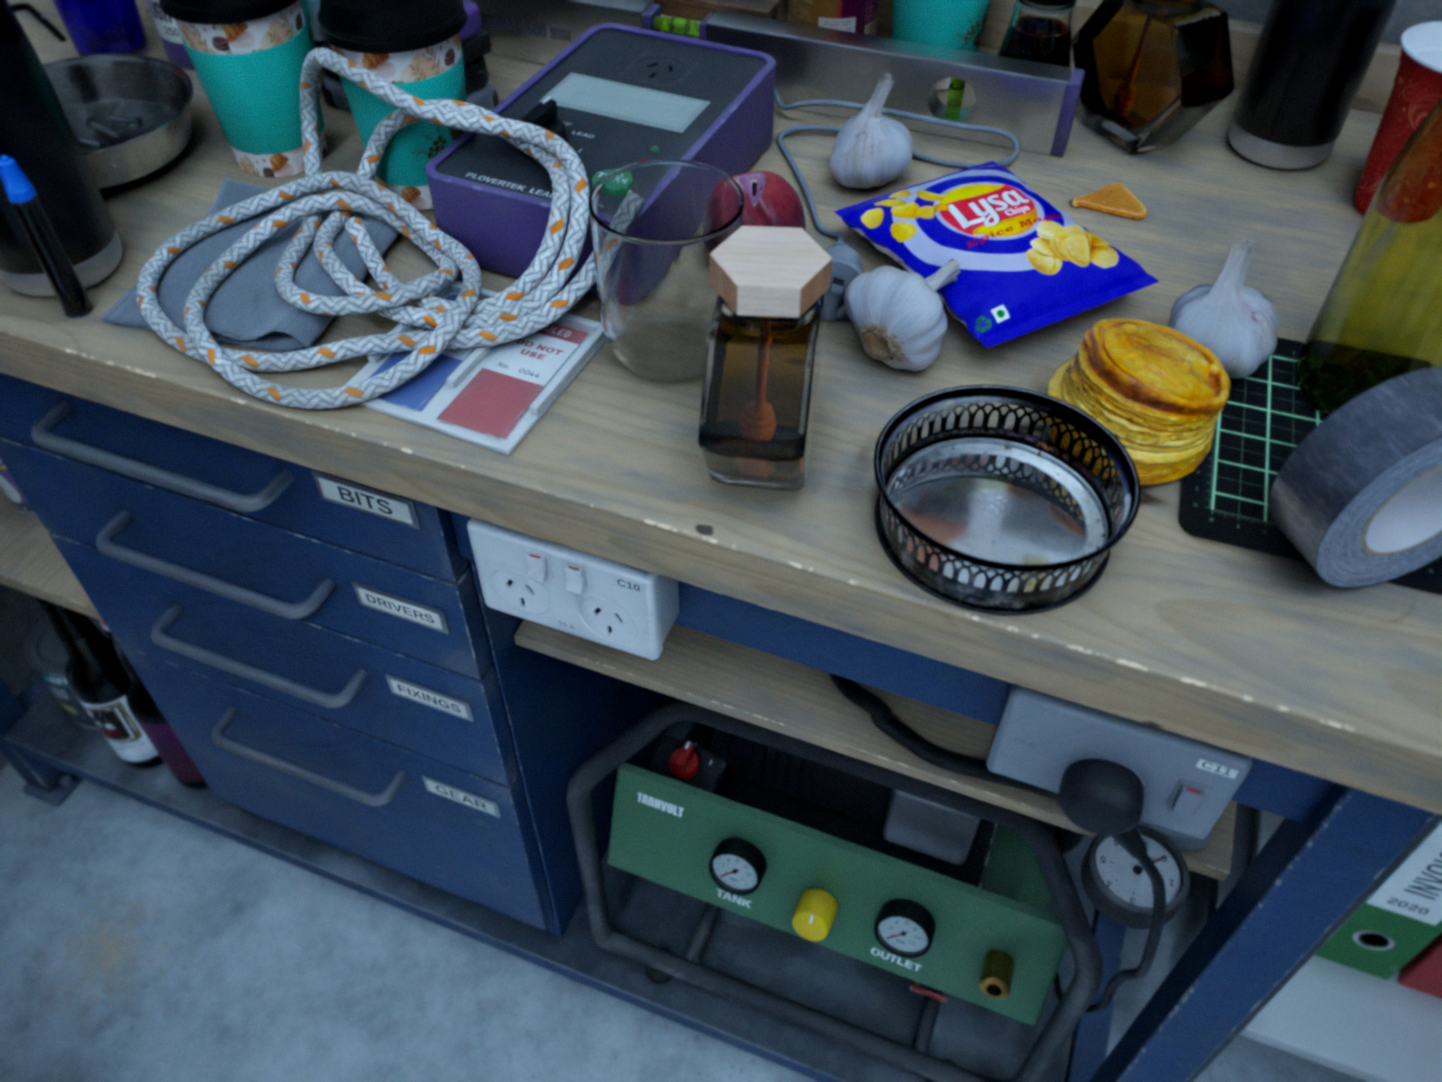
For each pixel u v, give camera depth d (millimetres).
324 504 739
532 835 1026
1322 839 590
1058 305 651
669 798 990
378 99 697
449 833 1057
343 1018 1278
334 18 667
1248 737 513
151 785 1321
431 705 882
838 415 623
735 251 515
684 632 854
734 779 1112
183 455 762
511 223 675
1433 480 525
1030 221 675
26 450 842
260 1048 1256
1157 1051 820
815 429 615
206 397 638
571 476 589
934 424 618
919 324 611
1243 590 538
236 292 689
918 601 534
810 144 825
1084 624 524
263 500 711
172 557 875
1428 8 824
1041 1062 966
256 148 770
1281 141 784
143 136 745
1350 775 506
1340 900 619
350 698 873
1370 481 471
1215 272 717
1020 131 810
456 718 884
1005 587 514
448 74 703
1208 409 553
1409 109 702
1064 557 543
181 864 1404
